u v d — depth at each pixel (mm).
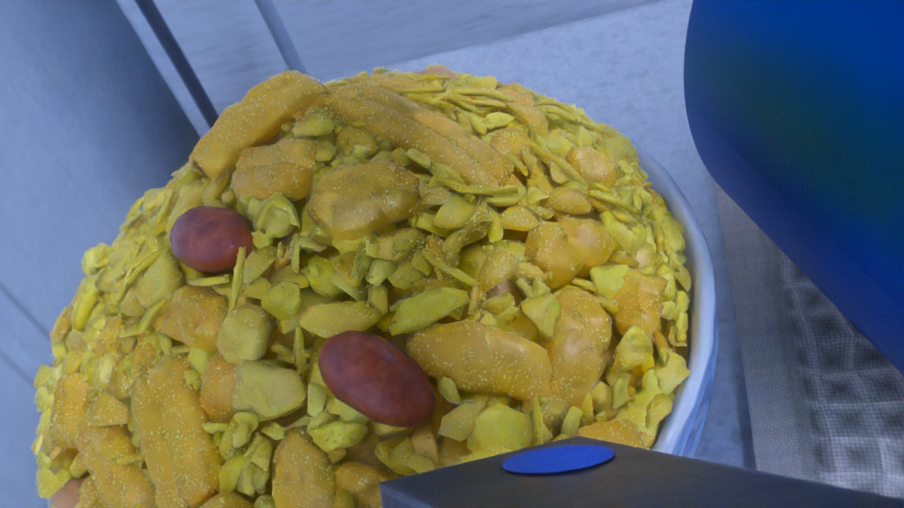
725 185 155
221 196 133
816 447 162
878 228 110
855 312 128
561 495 78
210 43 397
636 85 251
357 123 122
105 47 503
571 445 98
